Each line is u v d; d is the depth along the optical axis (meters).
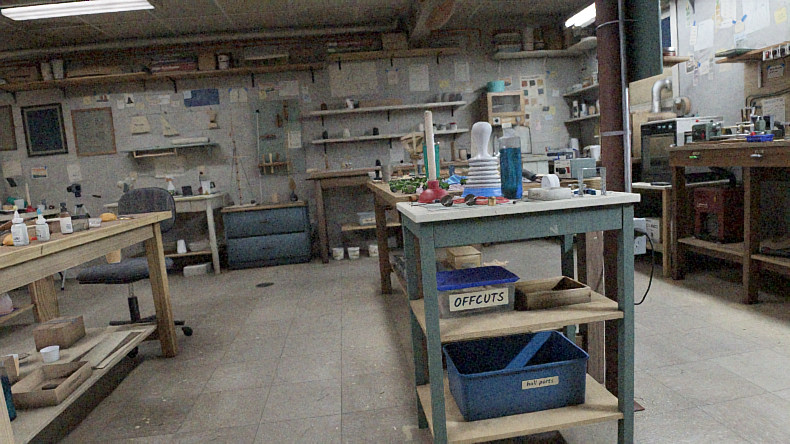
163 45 4.599
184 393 1.960
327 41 4.740
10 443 1.168
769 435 1.333
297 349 2.371
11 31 3.938
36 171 4.588
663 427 1.441
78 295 3.930
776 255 2.293
